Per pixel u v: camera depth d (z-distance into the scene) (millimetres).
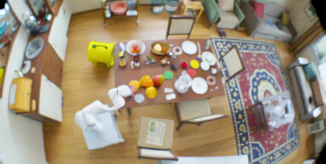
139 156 1419
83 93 2477
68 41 2763
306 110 2593
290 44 3699
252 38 3439
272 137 2623
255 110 2633
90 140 1644
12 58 1379
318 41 2433
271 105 2355
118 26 3002
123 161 2213
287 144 2605
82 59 2674
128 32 2976
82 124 1133
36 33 1774
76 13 2990
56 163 2004
